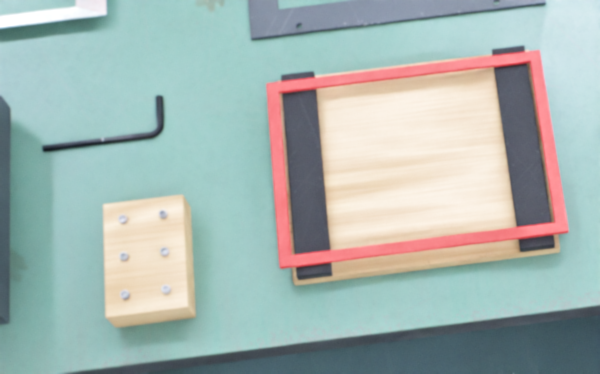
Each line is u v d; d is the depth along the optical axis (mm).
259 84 1032
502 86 1006
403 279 971
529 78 1017
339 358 1764
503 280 969
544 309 960
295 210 973
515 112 998
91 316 967
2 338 962
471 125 1004
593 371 1749
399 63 1036
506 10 1050
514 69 1011
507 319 968
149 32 1051
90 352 957
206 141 1015
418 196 984
